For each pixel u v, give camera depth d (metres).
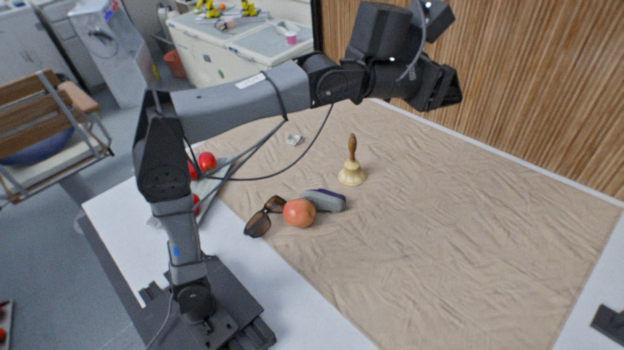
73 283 1.787
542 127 0.901
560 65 0.795
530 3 0.774
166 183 0.423
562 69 0.797
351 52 0.479
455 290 0.722
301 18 2.690
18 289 1.788
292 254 0.820
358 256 0.801
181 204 0.461
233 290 0.714
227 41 2.426
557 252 0.767
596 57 0.738
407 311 0.698
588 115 0.808
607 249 0.763
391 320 0.687
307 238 0.851
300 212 0.823
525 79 0.868
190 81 3.229
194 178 1.002
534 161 0.967
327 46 1.341
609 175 0.844
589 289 0.701
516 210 0.861
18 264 1.906
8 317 1.675
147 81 3.004
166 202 0.448
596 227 0.806
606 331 0.630
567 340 0.635
